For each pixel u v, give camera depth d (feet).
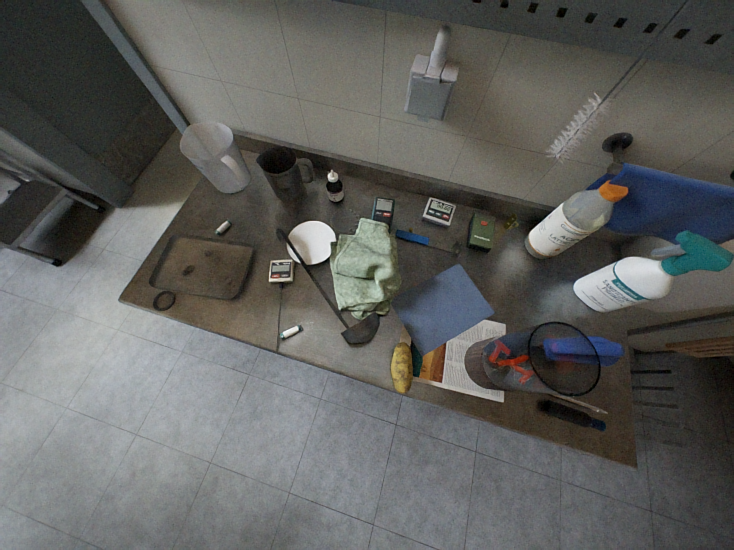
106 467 4.060
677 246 1.500
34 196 5.085
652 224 1.776
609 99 1.329
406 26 1.443
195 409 4.380
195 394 4.465
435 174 2.335
